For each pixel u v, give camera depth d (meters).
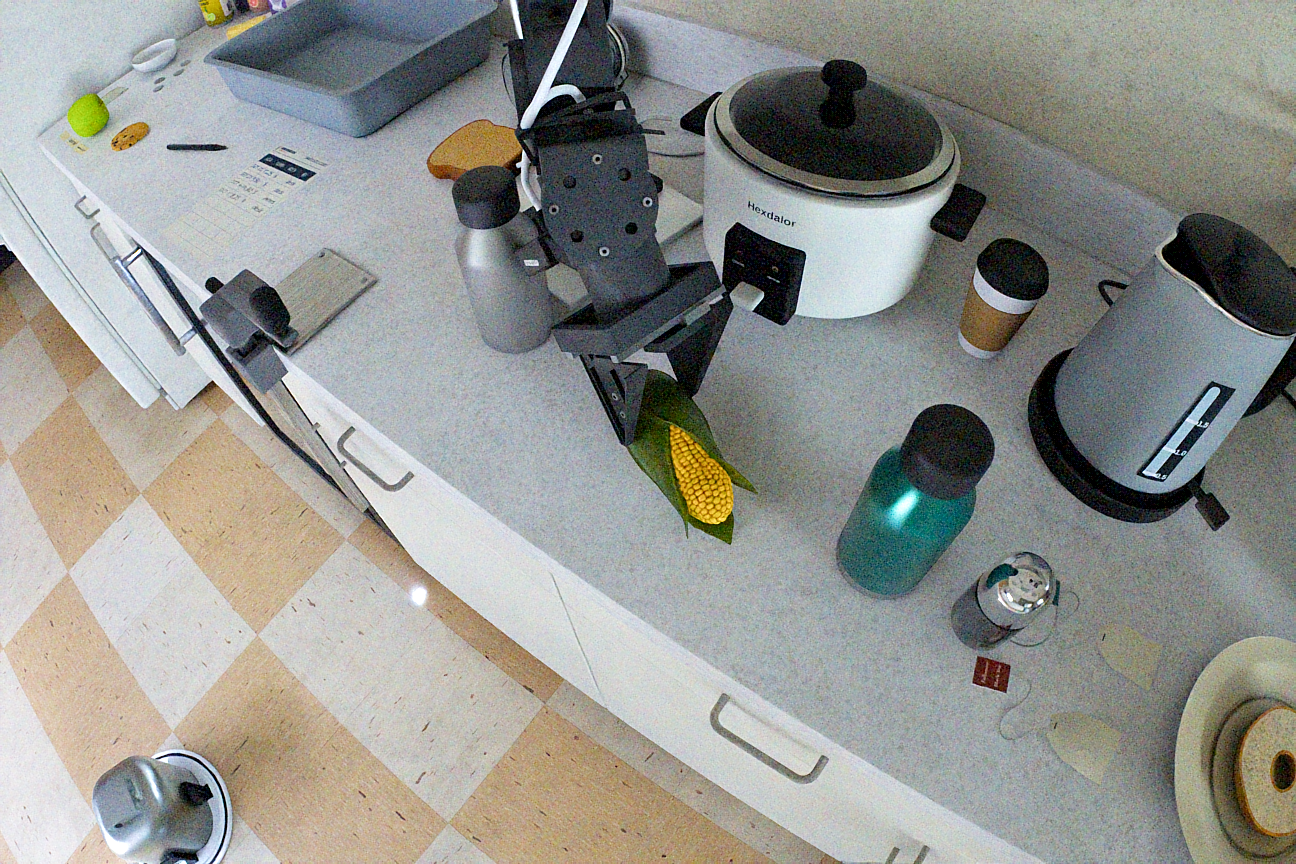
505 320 0.583
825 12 0.707
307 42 1.032
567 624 0.782
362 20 1.058
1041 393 0.561
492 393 0.597
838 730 0.432
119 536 1.506
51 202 1.127
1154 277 0.408
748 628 0.476
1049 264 0.685
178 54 1.117
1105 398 0.474
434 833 1.154
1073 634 0.459
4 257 2.180
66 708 1.239
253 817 1.148
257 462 1.631
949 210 0.537
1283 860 0.324
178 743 1.222
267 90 0.867
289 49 1.010
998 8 0.585
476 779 1.216
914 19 0.651
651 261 0.436
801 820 0.893
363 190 0.777
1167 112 0.544
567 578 0.525
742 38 0.777
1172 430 0.435
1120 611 0.466
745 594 0.490
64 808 1.101
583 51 0.367
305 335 0.636
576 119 0.367
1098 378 0.478
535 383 0.602
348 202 0.765
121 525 1.524
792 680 0.453
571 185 0.348
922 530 0.392
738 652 0.466
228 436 1.679
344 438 0.737
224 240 0.740
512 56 0.369
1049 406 0.550
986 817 0.391
